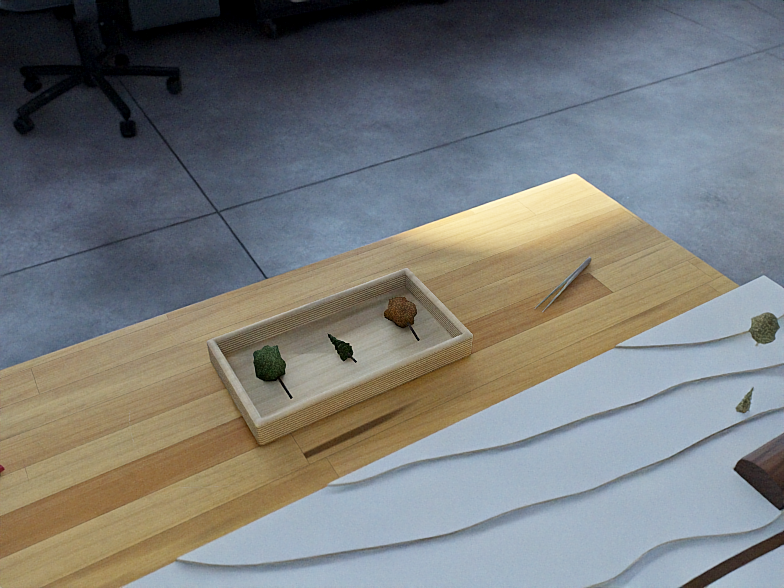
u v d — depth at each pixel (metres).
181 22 3.319
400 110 2.847
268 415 0.694
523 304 0.859
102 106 2.844
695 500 0.550
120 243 2.195
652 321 0.840
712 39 3.405
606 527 0.532
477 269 0.907
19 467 0.681
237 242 2.205
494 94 2.958
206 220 2.288
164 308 1.982
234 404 0.741
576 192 1.038
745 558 0.518
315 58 3.198
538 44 3.339
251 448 0.700
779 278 2.107
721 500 0.550
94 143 2.632
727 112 2.865
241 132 2.704
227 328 0.823
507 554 0.515
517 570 0.506
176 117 2.784
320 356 0.781
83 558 0.614
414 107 2.867
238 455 0.694
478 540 0.523
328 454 0.696
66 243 2.192
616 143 2.675
